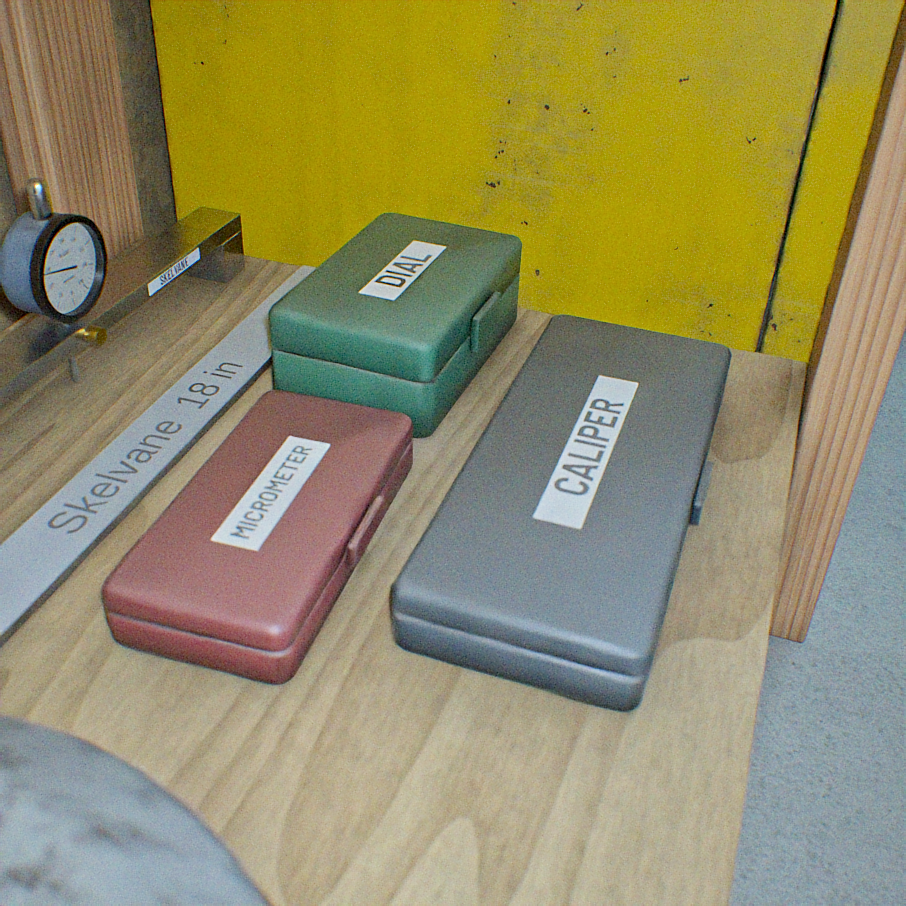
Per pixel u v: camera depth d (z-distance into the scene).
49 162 0.681
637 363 0.591
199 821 0.278
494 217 0.771
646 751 0.413
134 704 0.423
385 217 0.684
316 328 0.567
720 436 0.598
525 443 0.522
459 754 0.408
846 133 0.659
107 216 0.749
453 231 0.670
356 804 0.388
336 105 0.765
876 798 0.590
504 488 0.491
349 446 0.518
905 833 0.572
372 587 0.485
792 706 0.643
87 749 0.291
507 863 0.370
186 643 0.432
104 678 0.434
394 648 0.453
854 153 0.664
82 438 0.575
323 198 0.810
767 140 0.677
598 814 0.388
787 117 0.665
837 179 0.676
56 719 0.415
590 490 0.491
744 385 0.646
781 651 0.682
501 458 0.511
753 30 0.645
